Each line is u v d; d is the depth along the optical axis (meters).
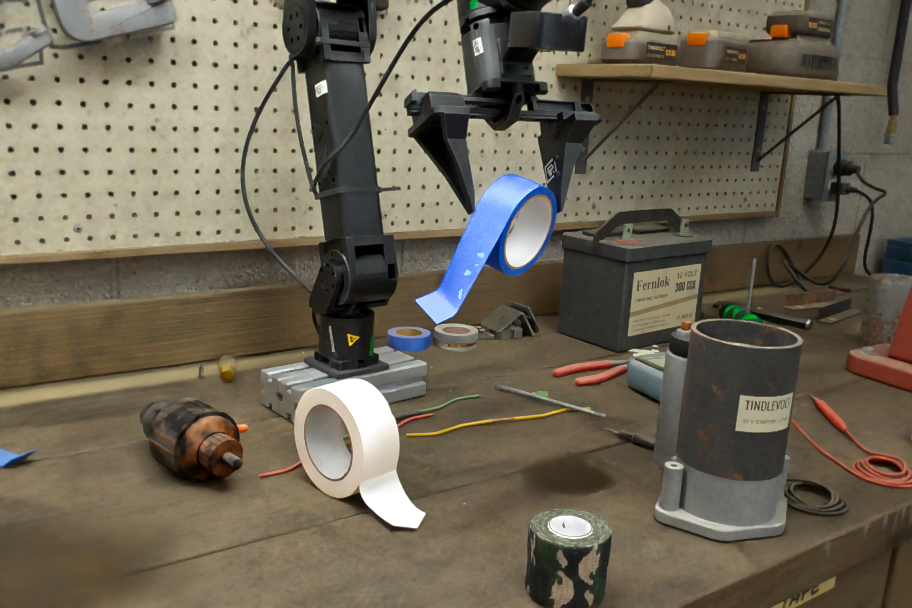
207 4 1.000
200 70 1.012
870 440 0.934
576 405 0.995
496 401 0.994
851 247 1.669
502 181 0.673
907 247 1.941
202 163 1.039
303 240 1.135
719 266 1.629
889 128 1.856
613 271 1.197
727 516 0.699
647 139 1.470
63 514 0.688
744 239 1.727
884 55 1.863
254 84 1.053
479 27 0.681
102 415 0.894
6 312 0.935
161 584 0.600
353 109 0.899
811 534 0.719
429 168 1.227
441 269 1.311
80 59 0.959
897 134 1.965
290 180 1.109
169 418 0.749
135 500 0.717
